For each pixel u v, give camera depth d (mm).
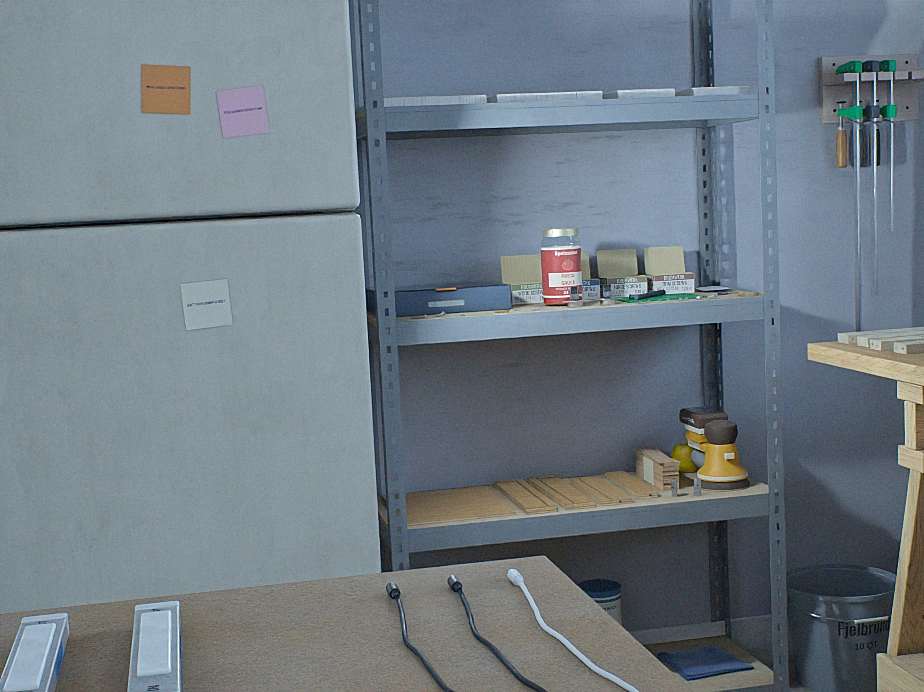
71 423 2176
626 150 3182
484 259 3135
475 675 964
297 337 2240
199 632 1095
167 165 2169
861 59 3265
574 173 3160
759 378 3310
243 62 2178
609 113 2792
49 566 2191
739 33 3213
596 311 2827
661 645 3287
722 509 2932
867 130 3306
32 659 981
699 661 3147
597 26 3138
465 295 2878
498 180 3123
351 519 2289
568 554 3249
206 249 2194
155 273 2181
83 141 2138
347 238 2241
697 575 3326
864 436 3385
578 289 2920
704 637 3330
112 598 2217
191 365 2207
